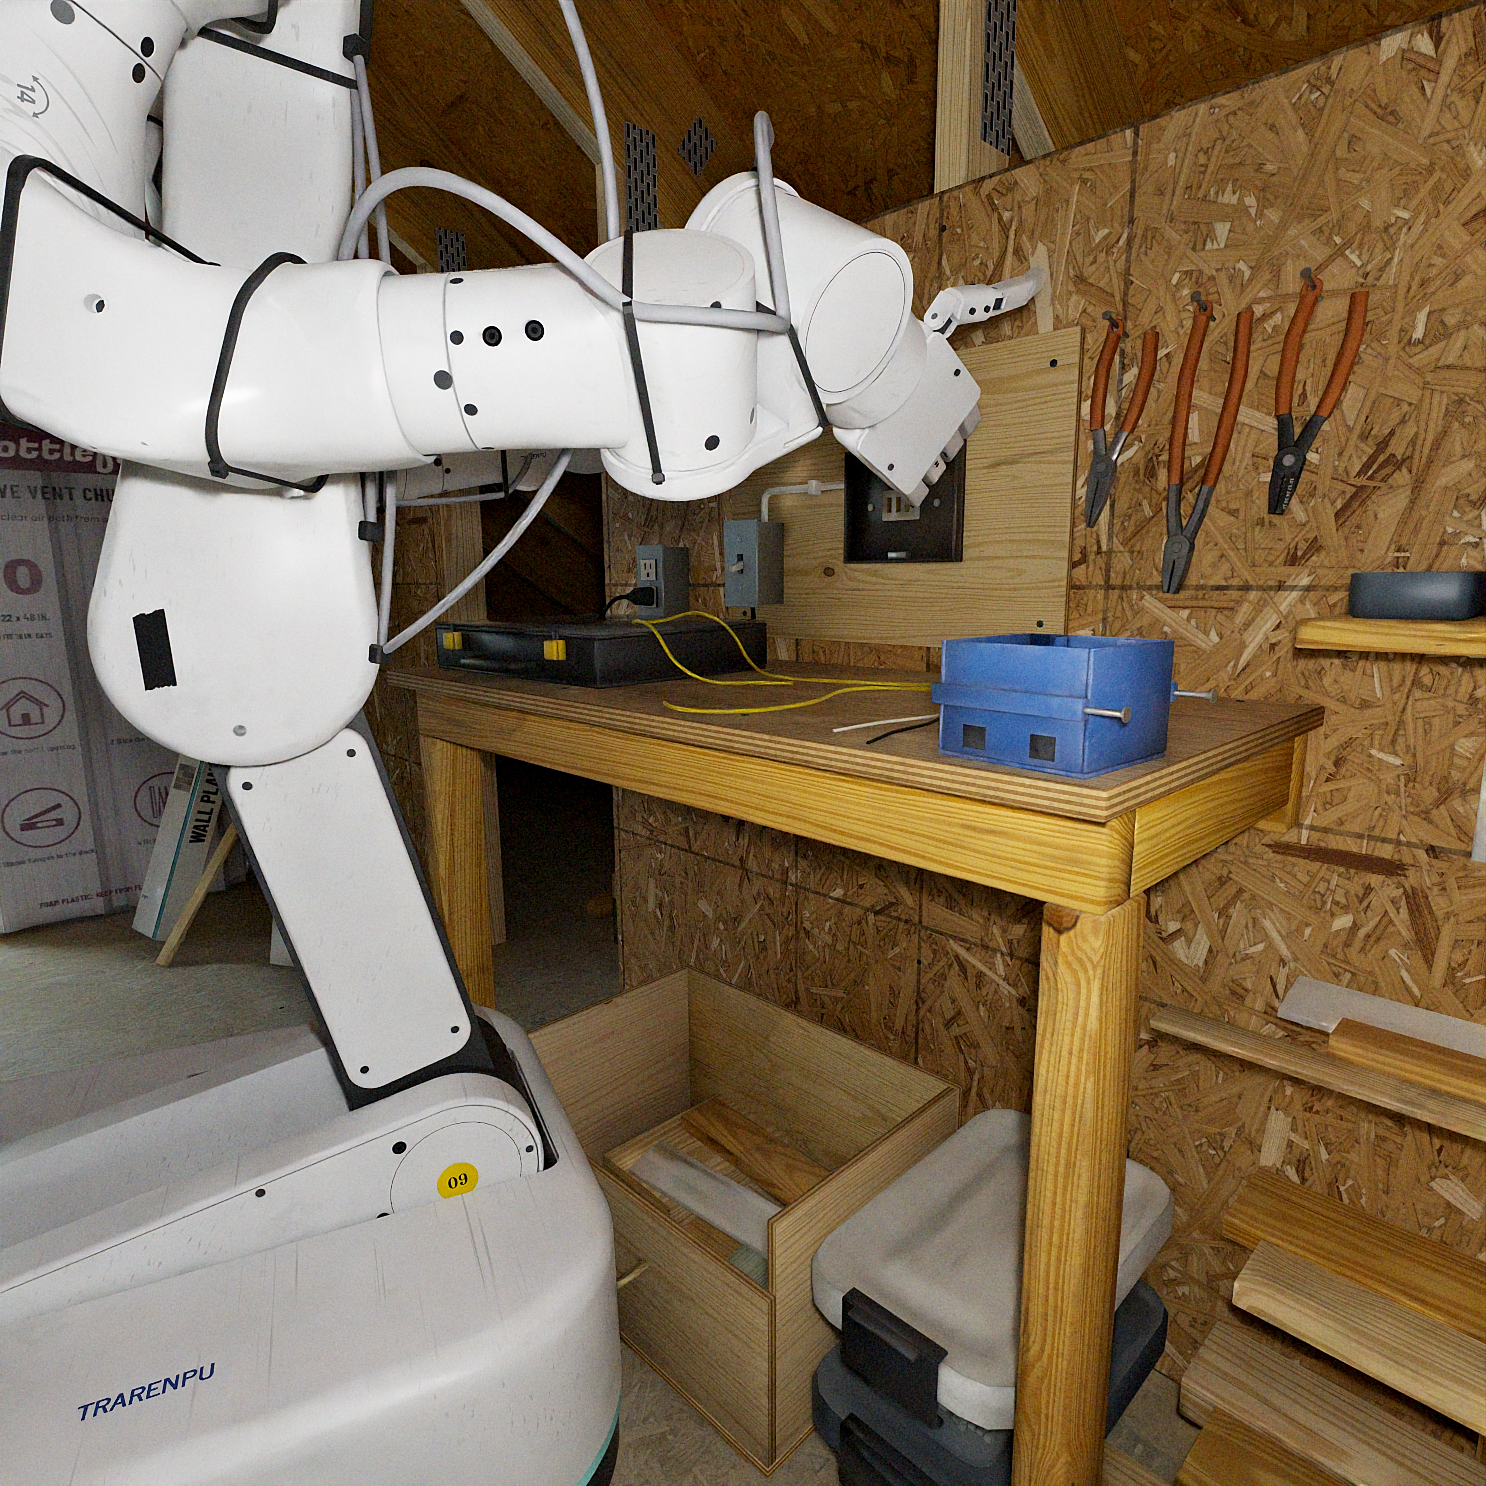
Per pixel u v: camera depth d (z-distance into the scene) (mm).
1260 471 766
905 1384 692
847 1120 1120
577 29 422
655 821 1445
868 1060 1082
